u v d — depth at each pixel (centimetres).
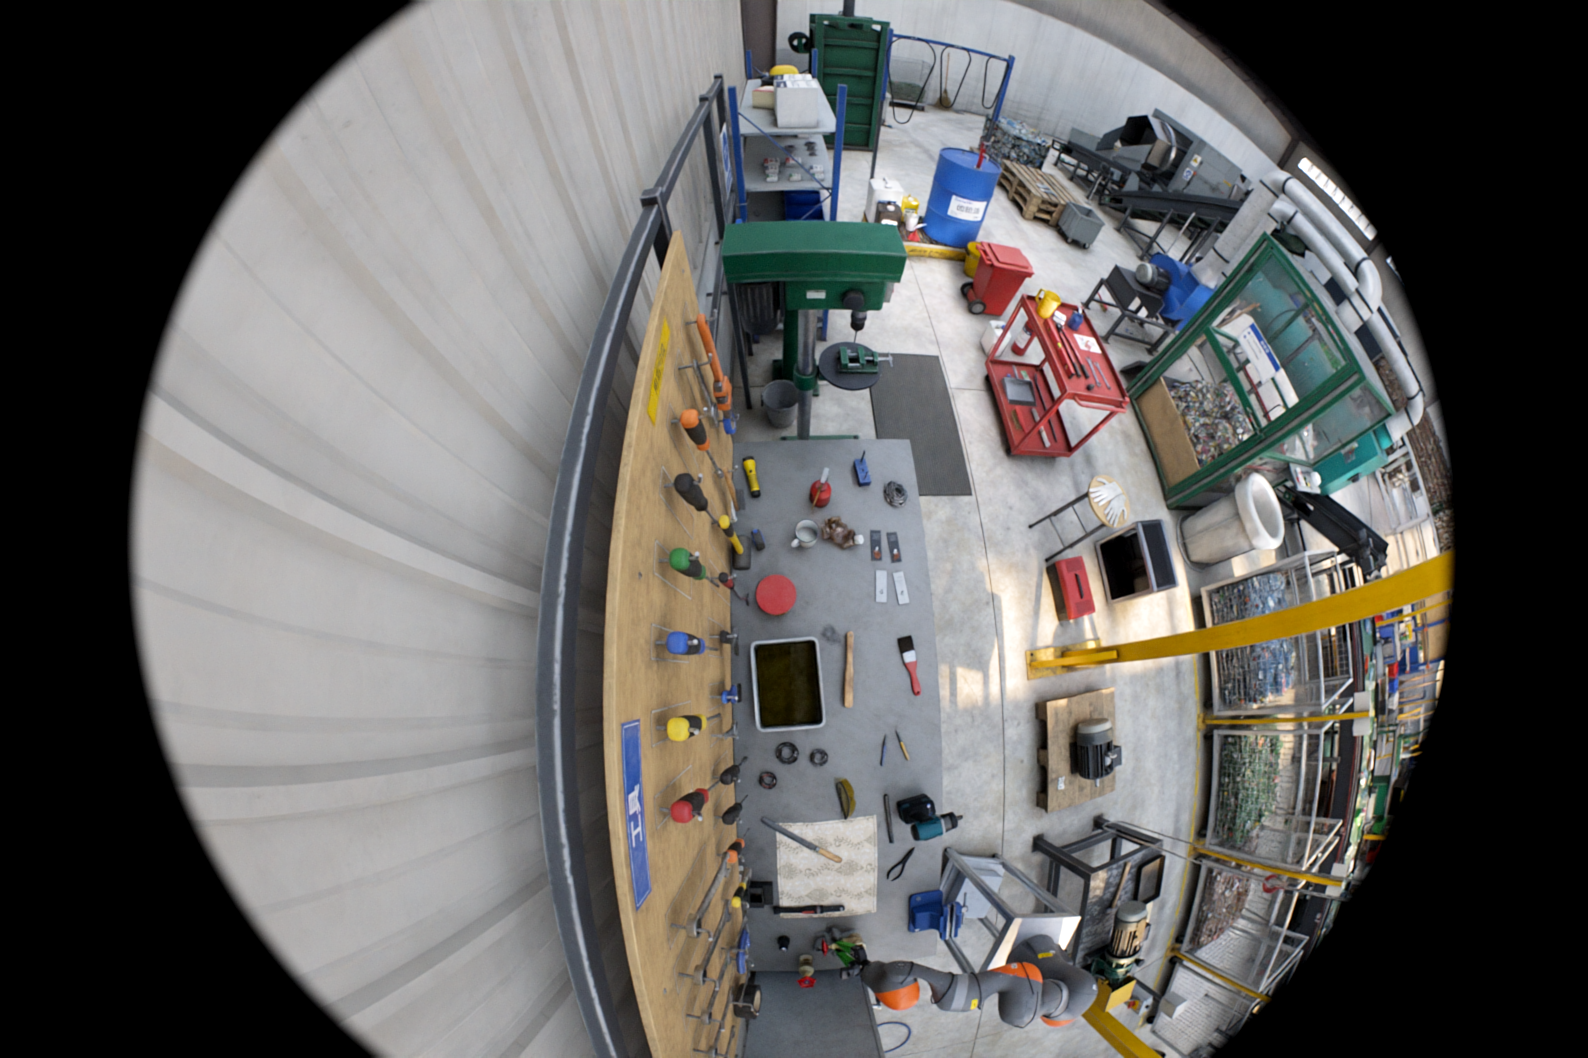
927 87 506.4
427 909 20.2
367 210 16.3
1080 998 59.4
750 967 105.9
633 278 52.9
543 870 42.6
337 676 20.0
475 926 25.0
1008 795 198.5
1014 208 382.4
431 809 27.0
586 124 48.6
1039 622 229.8
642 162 81.2
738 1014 62.3
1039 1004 55.5
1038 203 344.8
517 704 47.3
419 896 20.2
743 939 76.1
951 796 200.3
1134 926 95.4
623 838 35.7
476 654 40.4
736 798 129.2
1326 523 177.1
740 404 276.1
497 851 34.8
